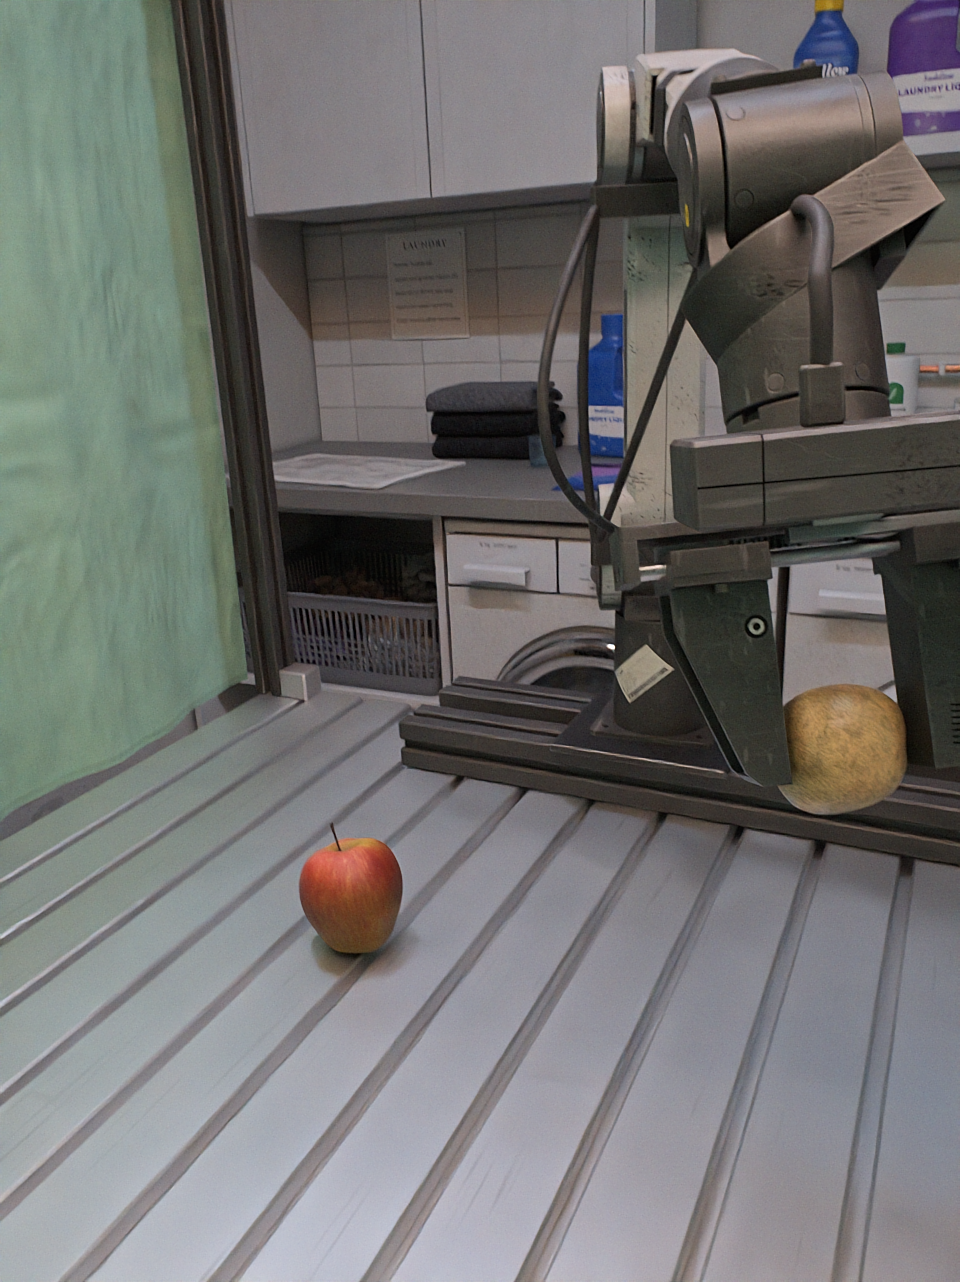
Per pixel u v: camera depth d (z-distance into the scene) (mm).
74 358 767
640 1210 407
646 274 639
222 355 875
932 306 1912
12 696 755
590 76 1771
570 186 1866
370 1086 486
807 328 336
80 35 752
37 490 749
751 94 349
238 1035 517
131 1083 492
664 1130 446
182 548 914
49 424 747
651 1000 530
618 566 356
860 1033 498
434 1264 389
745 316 346
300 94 2013
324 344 2503
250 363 887
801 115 340
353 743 857
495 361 2324
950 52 1658
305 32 1969
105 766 831
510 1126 452
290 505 1916
